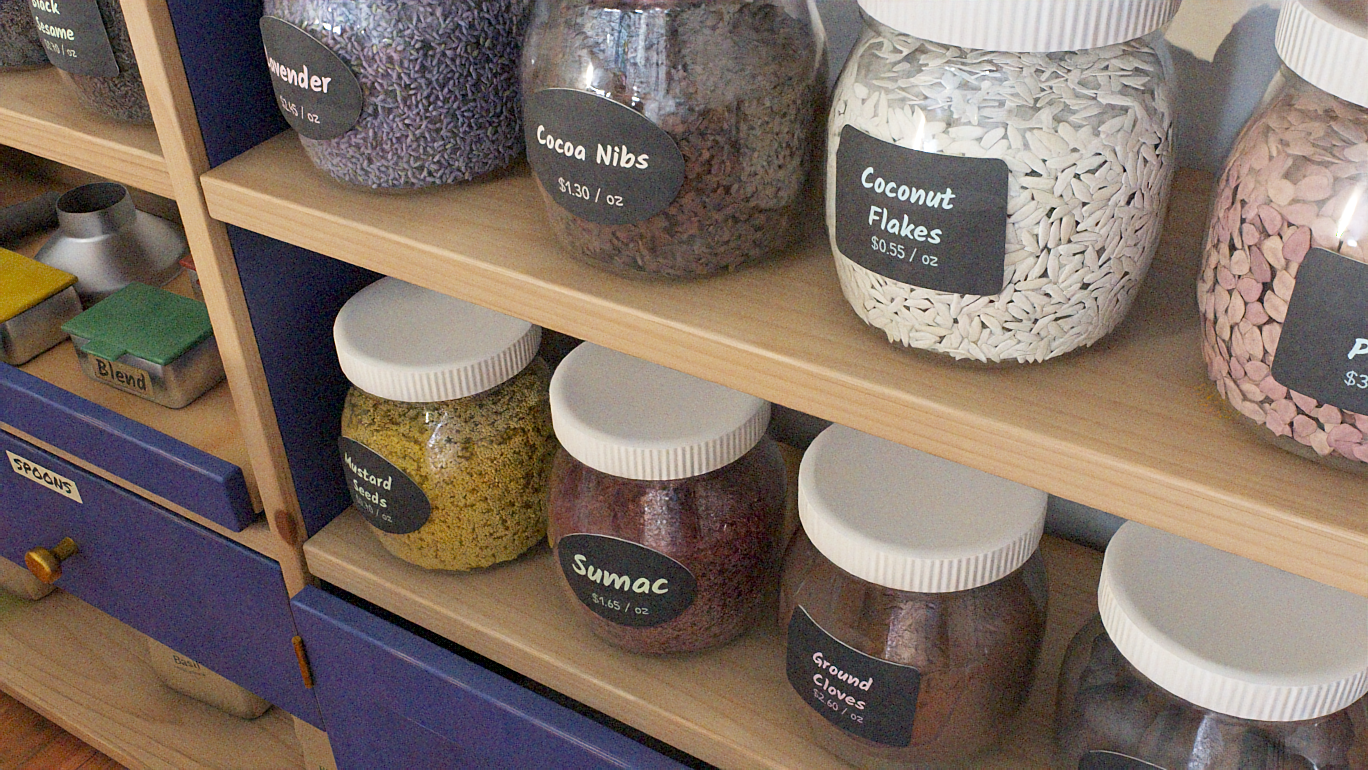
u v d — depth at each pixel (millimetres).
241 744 1169
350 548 792
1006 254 460
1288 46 408
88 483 906
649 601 671
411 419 742
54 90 747
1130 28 428
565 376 678
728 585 680
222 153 666
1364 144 392
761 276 559
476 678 742
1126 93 460
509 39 603
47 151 726
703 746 679
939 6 428
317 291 750
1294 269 417
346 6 574
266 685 920
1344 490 438
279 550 806
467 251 585
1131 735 559
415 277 605
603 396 664
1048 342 486
